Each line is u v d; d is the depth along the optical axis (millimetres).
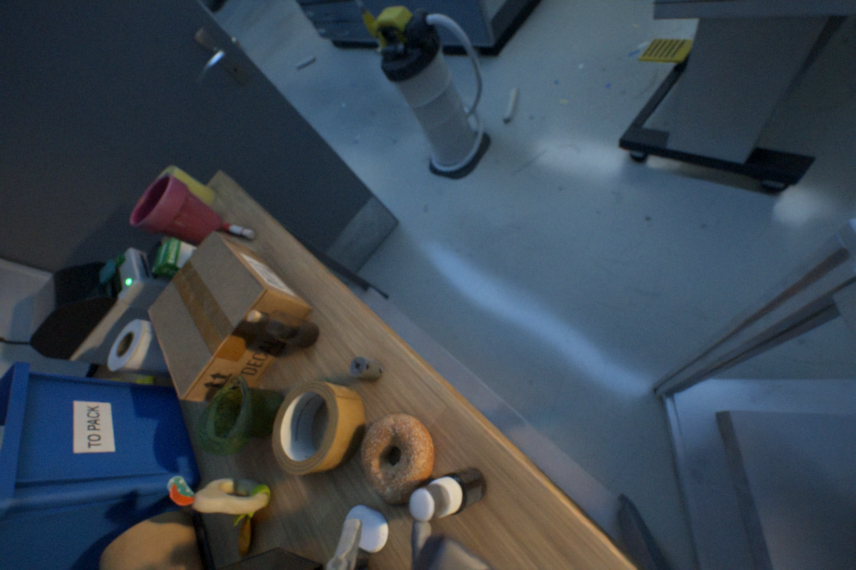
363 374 373
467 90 2008
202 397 439
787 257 981
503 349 1262
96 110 867
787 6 642
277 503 395
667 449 931
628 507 759
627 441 979
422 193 1821
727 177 1145
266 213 714
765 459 668
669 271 1110
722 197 1127
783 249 993
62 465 368
